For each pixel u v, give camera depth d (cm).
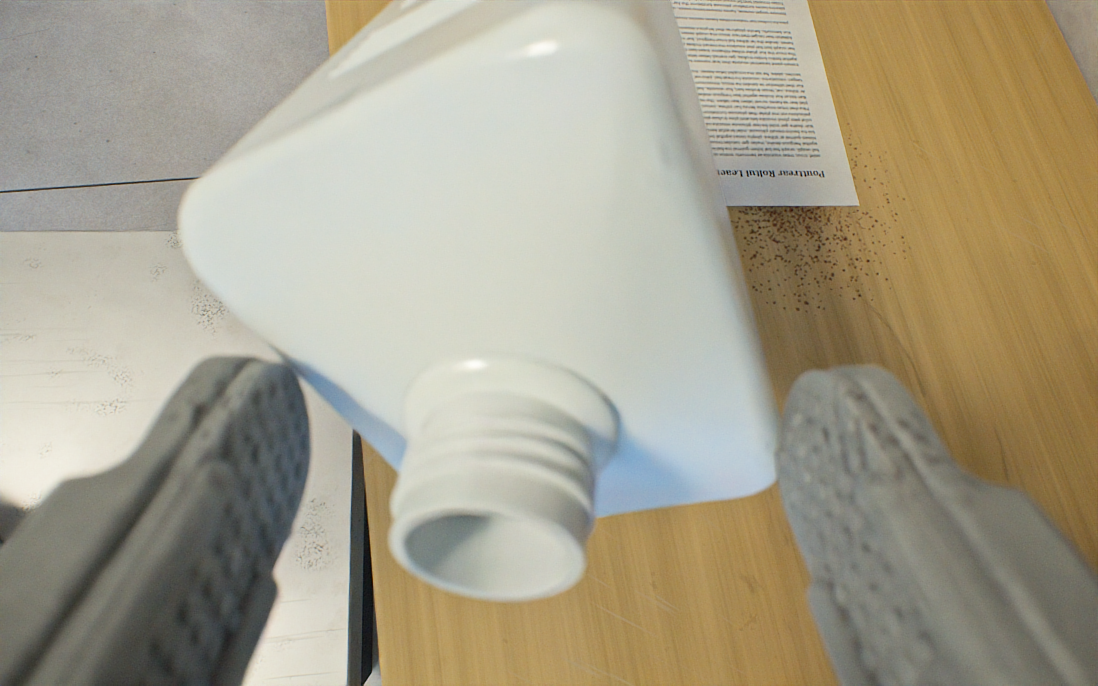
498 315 7.5
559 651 31.0
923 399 38.2
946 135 45.0
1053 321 41.3
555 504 6.9
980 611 5.5
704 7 45.5
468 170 6.9
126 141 131.7
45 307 37.5
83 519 5.9
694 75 43.4
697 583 32.9
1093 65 48.6
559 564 7.8
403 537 7.2
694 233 7.3
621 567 32.7
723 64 44.1
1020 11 50.2
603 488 10.2
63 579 5.4
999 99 46.9
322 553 35.5
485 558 8.4
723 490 10.8
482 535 8.6
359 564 39.0
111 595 5.4
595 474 8.0
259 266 8.0
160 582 5.6
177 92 136.9
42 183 126.4
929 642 6.2
